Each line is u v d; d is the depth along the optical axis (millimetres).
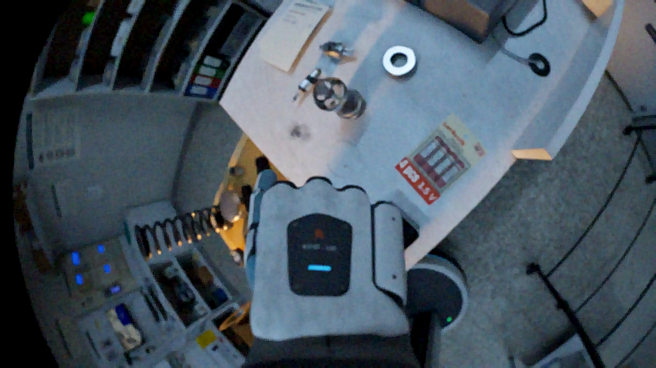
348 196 116
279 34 330
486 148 278
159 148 1530
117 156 1071
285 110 367
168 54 1003
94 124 680
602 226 846
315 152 361
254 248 93
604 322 829
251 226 119
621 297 759
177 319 1209
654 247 581
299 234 91
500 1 163
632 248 721
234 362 1442
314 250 85
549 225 998
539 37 212
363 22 297
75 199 674
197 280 1930
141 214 1559
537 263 985
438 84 284
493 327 1191
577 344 759
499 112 263
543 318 1056
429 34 271
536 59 222
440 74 280
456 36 259
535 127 220
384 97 311
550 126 175
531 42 220
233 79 399
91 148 737
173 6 717
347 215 106
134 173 1363
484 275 1172
